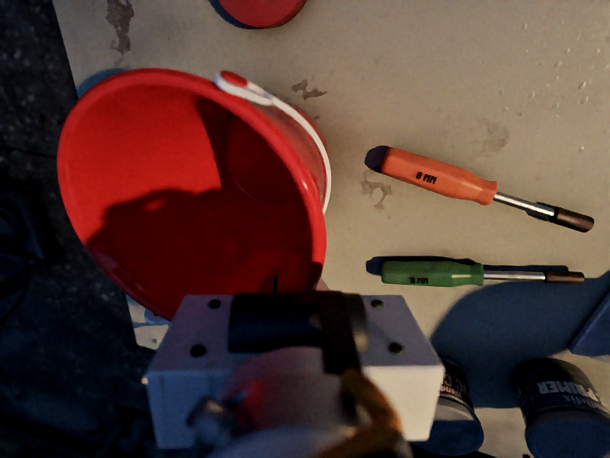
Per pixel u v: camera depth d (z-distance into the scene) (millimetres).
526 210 288
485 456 1742
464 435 354
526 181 292
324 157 225
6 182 1638
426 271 333
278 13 266
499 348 380
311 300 148
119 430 2610
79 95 372
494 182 285
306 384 103
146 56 331
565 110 262
